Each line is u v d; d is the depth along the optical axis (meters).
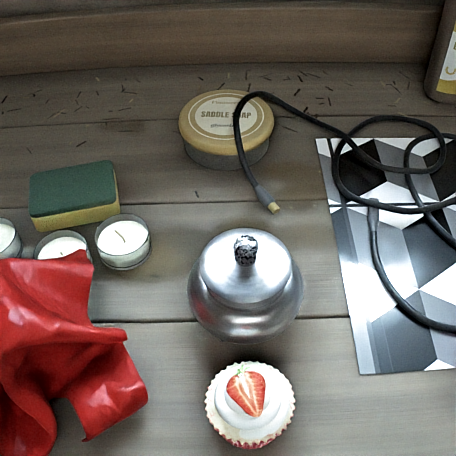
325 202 0.570
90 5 0.698
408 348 0.451
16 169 0.618
